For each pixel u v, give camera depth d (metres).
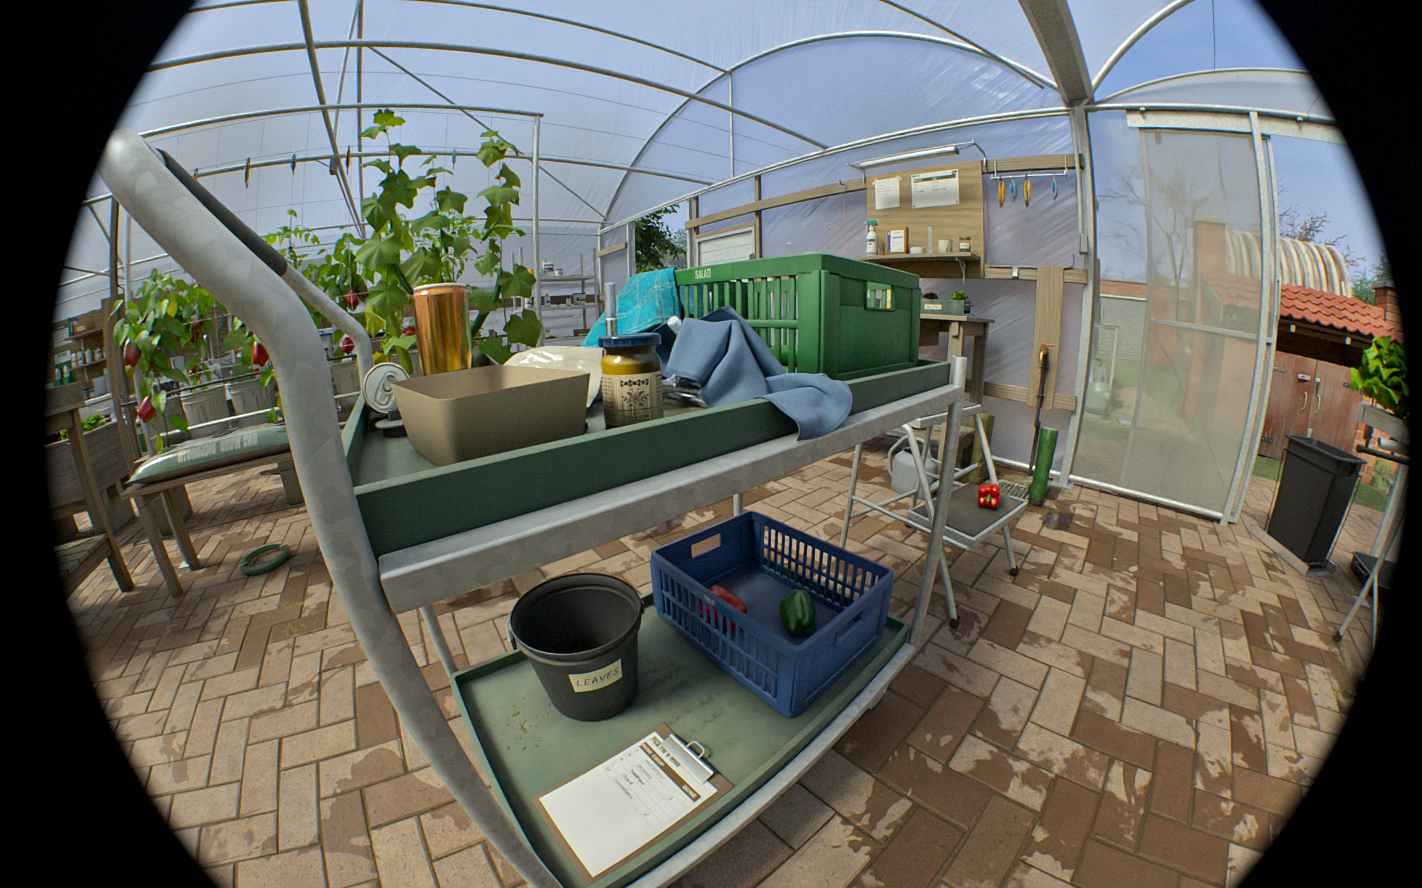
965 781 0.606
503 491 0.221
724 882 0.473
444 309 0.353
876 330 0.564
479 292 1.714
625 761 0.545
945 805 0.566
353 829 0.420
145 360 0.695
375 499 0.173
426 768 0.608
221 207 0.160
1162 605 0.932
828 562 0.891
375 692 0.762
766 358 0.435
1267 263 0.921
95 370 1.453
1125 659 0.786
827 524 1.706
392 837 0.439
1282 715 0.385
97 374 1.479
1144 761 0.499
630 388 0.321
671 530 1.684
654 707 0.661
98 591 0.577
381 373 0.373
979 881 0.405
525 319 1.832
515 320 1.798
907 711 0.805
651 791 0.496
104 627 0.468
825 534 1.628
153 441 1.085
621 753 0.559
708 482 0.291
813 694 0.654
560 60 1.448
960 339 1.798
